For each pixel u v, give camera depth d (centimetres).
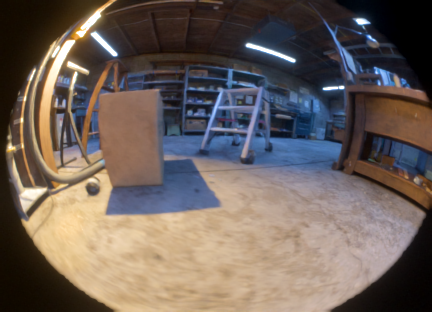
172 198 49.0
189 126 259.3
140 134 47.9
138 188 52.8
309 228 31.1
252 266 19.7
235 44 197.8
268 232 32.1
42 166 19.5
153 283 11.2
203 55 240.2
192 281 14.4
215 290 12.1
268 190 59.3
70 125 52.2
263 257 22.4
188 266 19.1
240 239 29.8
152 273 14.4
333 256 16.1
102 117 38.2
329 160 119.8
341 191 52.4
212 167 88.4
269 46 187.4
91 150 113.8
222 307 6.6
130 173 51.0
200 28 131.1
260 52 224.9
